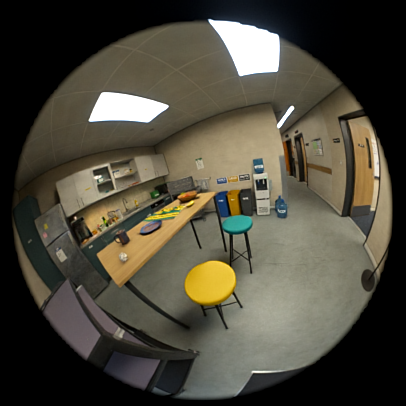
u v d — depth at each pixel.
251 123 1.919
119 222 1.824
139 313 0.921
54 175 0.835
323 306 0.383
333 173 1.362
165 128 2.249
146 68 0.402
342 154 0.845
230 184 2.823
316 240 1.183
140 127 1.721
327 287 0.525
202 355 0.433
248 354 0.351
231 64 0.522
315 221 1.540
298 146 3.261
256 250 1.566
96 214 1.810
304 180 3.740
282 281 0.947
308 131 1.916
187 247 2.123
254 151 2.202
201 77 0.779
